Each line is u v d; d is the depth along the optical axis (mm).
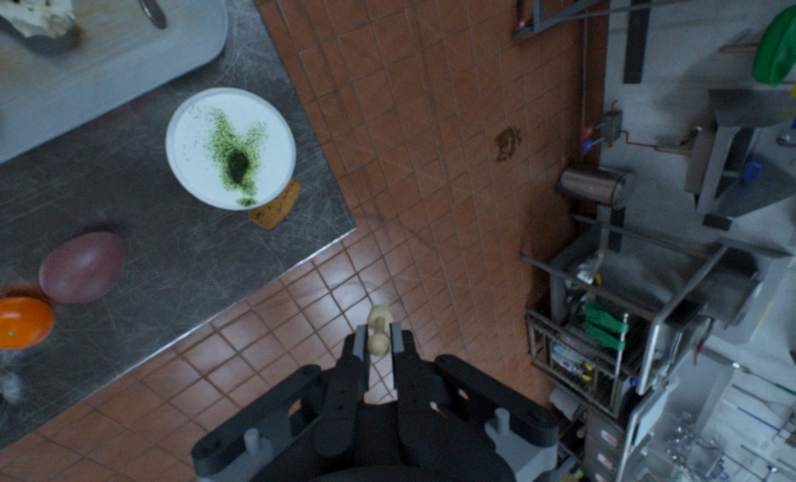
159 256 397
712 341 2362
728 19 1468
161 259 400
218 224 419
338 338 1799
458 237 2019
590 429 2921
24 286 342
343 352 180
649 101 1881
